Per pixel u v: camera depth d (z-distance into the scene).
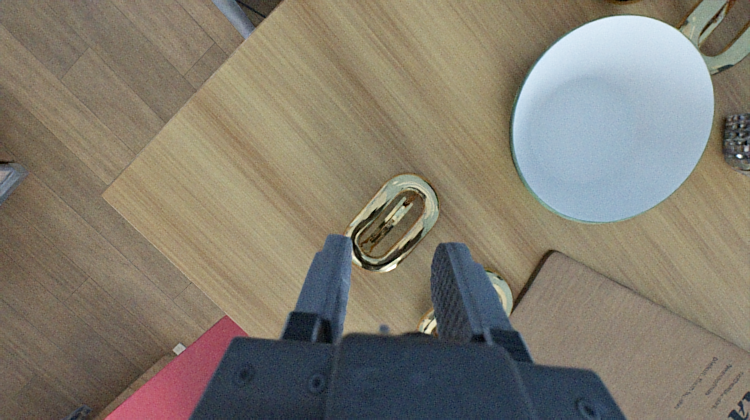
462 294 0.084
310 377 0.056
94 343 1.102
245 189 0.155
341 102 0.148
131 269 1.055
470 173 0.153
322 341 0.077
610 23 0.120
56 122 0.976
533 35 0.143
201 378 0.378
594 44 0.126
